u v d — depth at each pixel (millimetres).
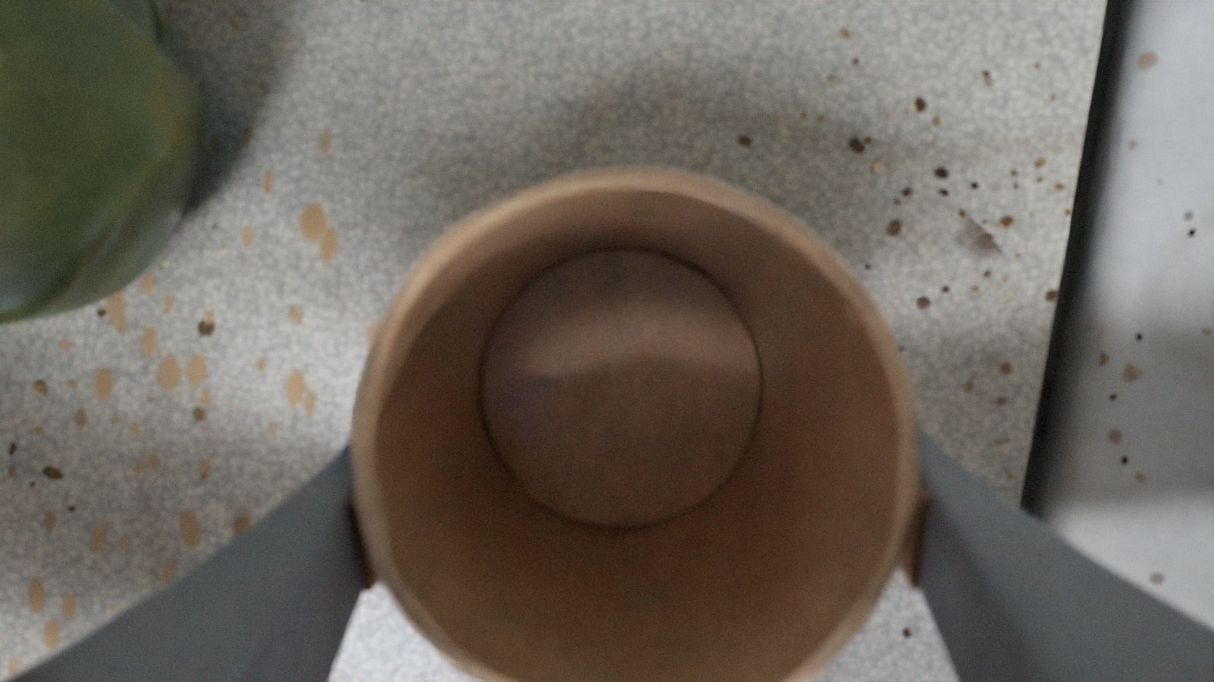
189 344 158
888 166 154
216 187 156
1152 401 156
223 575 86
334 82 154
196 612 80
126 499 160
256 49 154
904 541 96
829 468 118
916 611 160
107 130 111
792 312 120
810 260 95
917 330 156
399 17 153
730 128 154
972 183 154
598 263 152
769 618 110
